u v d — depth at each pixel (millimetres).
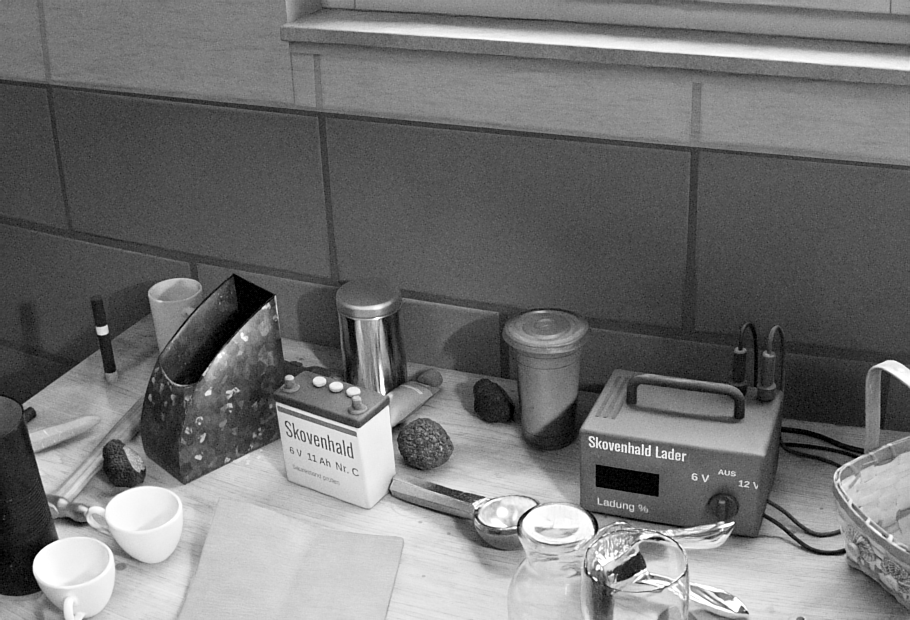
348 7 1520
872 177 1286
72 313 1738
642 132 1353
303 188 1520
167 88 1546
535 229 1431
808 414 1389
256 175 1538
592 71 1346
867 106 1266
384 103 1445
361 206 1499
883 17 1317
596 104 1361
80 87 1600
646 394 1241
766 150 1317
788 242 1337
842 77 1239
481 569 1114
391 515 1200
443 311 1506
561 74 1363
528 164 1409
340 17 1476
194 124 1548
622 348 1443
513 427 1384
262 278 1585
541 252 1438
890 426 1363
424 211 1472
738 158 1327
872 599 1052
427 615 1040
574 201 1404
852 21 1329
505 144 1411
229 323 1362
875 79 1229
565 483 1267
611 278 1419
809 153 1302
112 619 993
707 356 1411
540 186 1413
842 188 1300
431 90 1420
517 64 1372
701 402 1222
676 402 1223
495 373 1510
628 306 1423
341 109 1468
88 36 1567
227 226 1579
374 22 1444
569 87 1365
